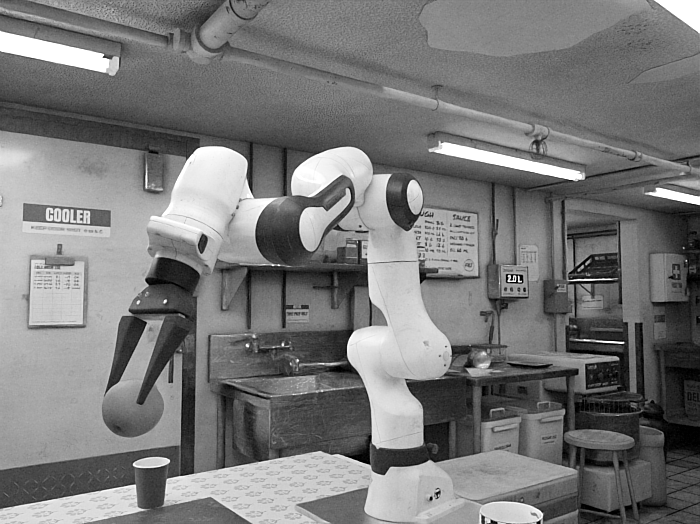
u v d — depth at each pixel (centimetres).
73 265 250.4
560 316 448.3
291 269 297.5
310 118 266.3
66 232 250.8
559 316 447.6
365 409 258.3
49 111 253.7
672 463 470.2
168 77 217.6
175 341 70.6
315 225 82.9
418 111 256.3
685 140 302.1
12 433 235.8
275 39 186.0
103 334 257.2
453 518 121.1
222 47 168.6
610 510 336.8
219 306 293.1
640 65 206.2
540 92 232.9
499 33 181.0
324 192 89.4
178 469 272.7
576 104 247.1
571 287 669.5
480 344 383.9
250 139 300.9
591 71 211.6
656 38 185.0
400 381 130.0
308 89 229.8
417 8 166.2
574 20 172.6
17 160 241.7
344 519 120.5
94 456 252.6
